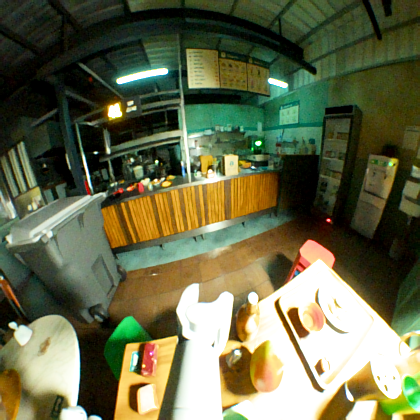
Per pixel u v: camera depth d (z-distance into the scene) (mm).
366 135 1210
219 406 66
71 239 663
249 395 218
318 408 141
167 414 51
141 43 1659
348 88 1297
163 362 299
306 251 825
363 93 1070
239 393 227
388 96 705
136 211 1522
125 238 1602
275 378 191
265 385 192
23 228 368
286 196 2253
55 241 506
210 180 1679
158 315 1062
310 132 2439
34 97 1127
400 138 683
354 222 1473
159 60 2408
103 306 920
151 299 1207
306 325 322
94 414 306
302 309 362
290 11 1180
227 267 1547
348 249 1306
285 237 1858
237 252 1751
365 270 945
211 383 79
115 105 1021
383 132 918
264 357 230
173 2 1118
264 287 1231
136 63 2240
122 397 194
